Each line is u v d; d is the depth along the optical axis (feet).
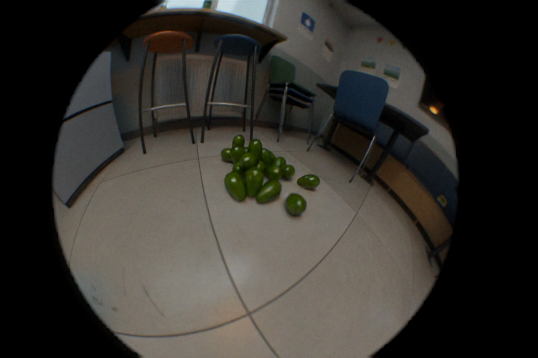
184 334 0.249
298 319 0.448
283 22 1.347
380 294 0.427
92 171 0.709
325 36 1.813
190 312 0.394
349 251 0.921
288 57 2.616
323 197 1.596
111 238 0.480
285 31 1.684
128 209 0.782
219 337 0.303
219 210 1.115
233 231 0.973
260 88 3.325
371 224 1.291
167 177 1.302
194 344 0.210
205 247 0.803
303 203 1.061
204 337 0.277
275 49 2.266
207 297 0.516
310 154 3.038
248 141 2.785
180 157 1.728
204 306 0.459
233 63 2.140
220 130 3.243
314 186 1.547
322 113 5.517
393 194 2.496
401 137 2.093
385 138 2.846
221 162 1.802
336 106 2.103
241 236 0.951
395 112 1.078
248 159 1.254
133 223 0.708
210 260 0.733
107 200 0.707
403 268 0.551
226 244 0.867
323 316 0.439
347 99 1.732
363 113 1.561
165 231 0.792
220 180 1.464
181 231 0.844
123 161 1.337
